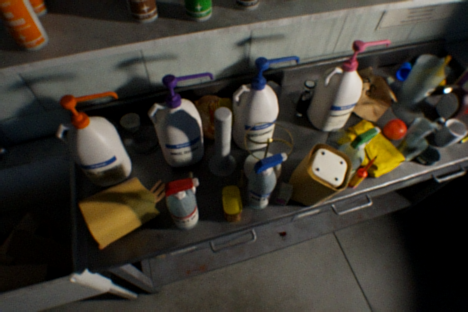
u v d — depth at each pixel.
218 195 1.023
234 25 0.694
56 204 1.351
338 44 1.233
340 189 0.882
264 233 1.665
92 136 0.840
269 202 1.014
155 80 1.101
